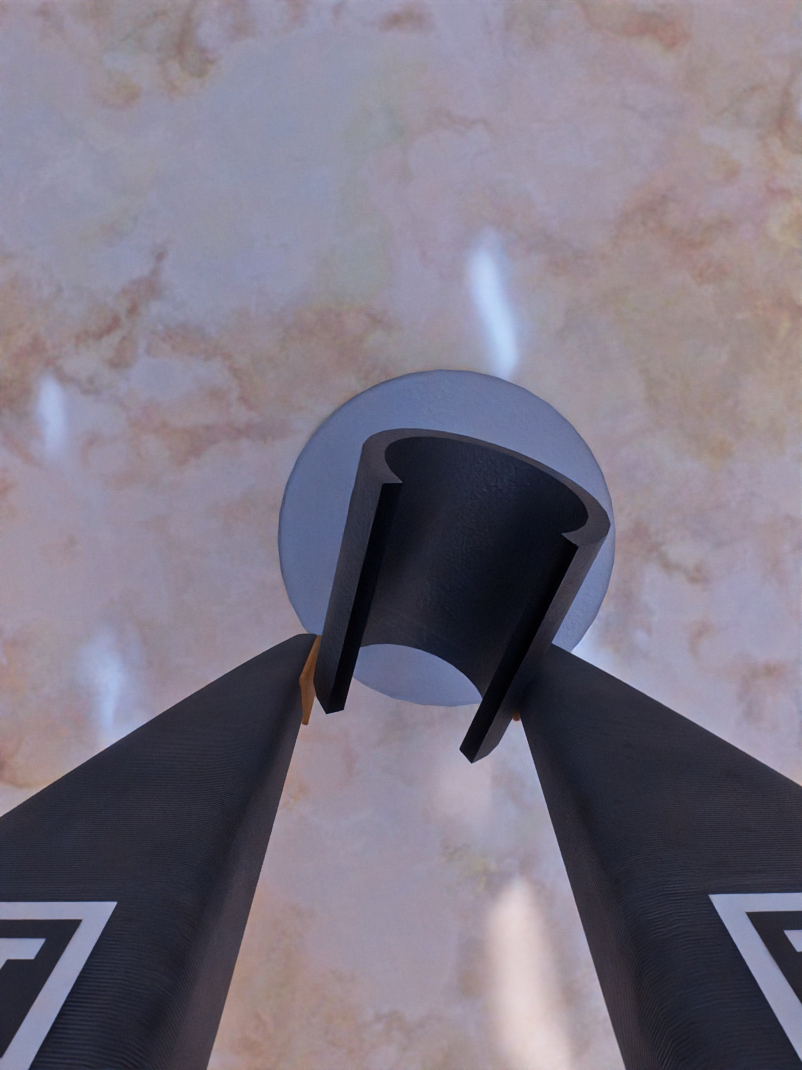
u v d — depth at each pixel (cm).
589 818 8.1
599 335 27.2
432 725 27.0
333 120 27.9
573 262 27.4
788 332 27.0
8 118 28.3
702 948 5.9
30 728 27.5
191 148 28.0
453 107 27.7
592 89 27.6
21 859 7.3
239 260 27.8
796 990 5.4
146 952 6.1
